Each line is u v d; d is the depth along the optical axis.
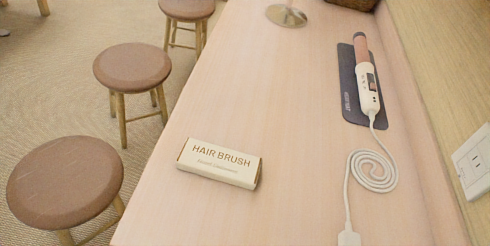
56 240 1.074
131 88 1.139
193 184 0.456
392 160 0.556
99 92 1.606
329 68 0.731
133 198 0.423
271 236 0.422
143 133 1.477
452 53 0.553
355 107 0.642
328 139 0.570
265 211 0.447
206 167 0.456
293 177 0.497
